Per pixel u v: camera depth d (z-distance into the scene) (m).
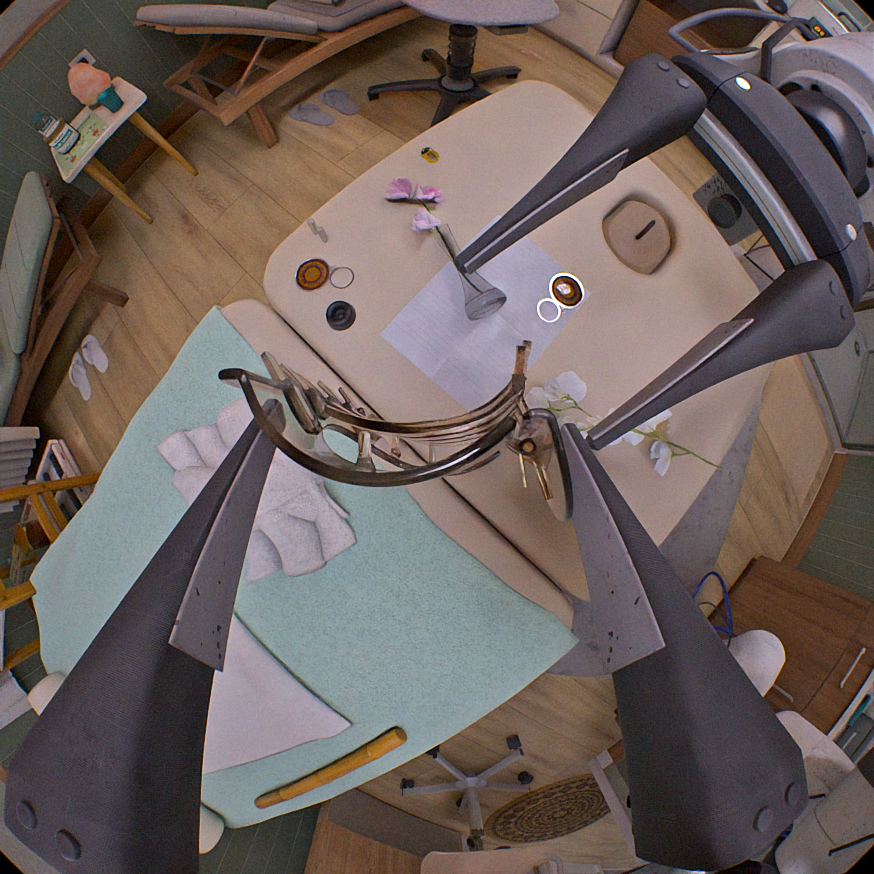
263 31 0.522
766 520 1.113
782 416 1.093
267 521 0.359
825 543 0.921
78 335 0.995
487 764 1.112
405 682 0.442
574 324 0.435
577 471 0.086
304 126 0.999
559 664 0.659
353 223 0.422
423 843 0.943
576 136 0.425
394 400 0.434
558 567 0.449
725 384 0.446
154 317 1.011
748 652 0.321
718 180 0.108
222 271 1.015
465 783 0.993
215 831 0.375
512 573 0.446
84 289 0.765
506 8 0.457
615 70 0.972
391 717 0.444
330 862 0.621
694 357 0.087
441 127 0.422
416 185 0.422
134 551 0.423
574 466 0.088
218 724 0.430
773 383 1.086
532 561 0.469
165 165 0.979
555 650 0.444
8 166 0.365
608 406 0.440
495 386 0.435
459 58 0.758
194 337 0.417
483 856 0.562
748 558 1.115
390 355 0.430
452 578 0.437
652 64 0.057
